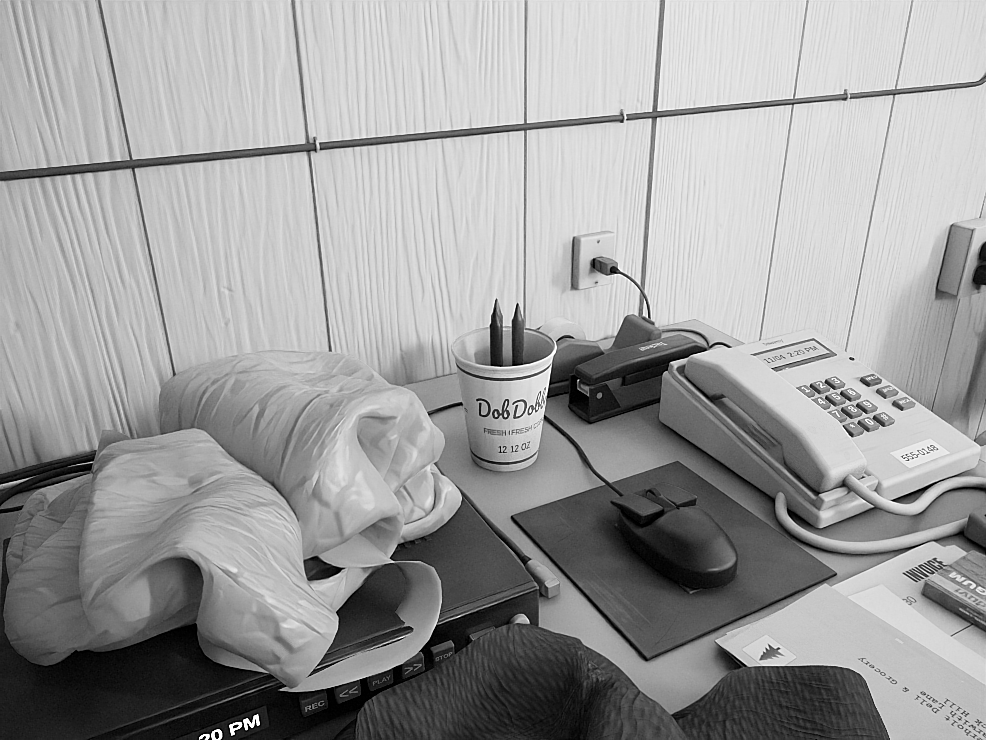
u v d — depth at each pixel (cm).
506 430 68.6
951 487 67.1
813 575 57.6
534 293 94.8
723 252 106.2
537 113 86.2
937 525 63.2
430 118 81.0
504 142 85.7
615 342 90.7
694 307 107.5
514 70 83.1
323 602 42.7
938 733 44.7
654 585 56.9
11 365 72.0
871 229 117.8
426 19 77.1
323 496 45.1
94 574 38.8
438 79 79.9
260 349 82.0
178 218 73.7
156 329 76.5
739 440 68.5
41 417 74.8
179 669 44.4
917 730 44.9
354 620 47.7
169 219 73.4
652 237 99.8
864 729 43.1
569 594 56.6
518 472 70.9
